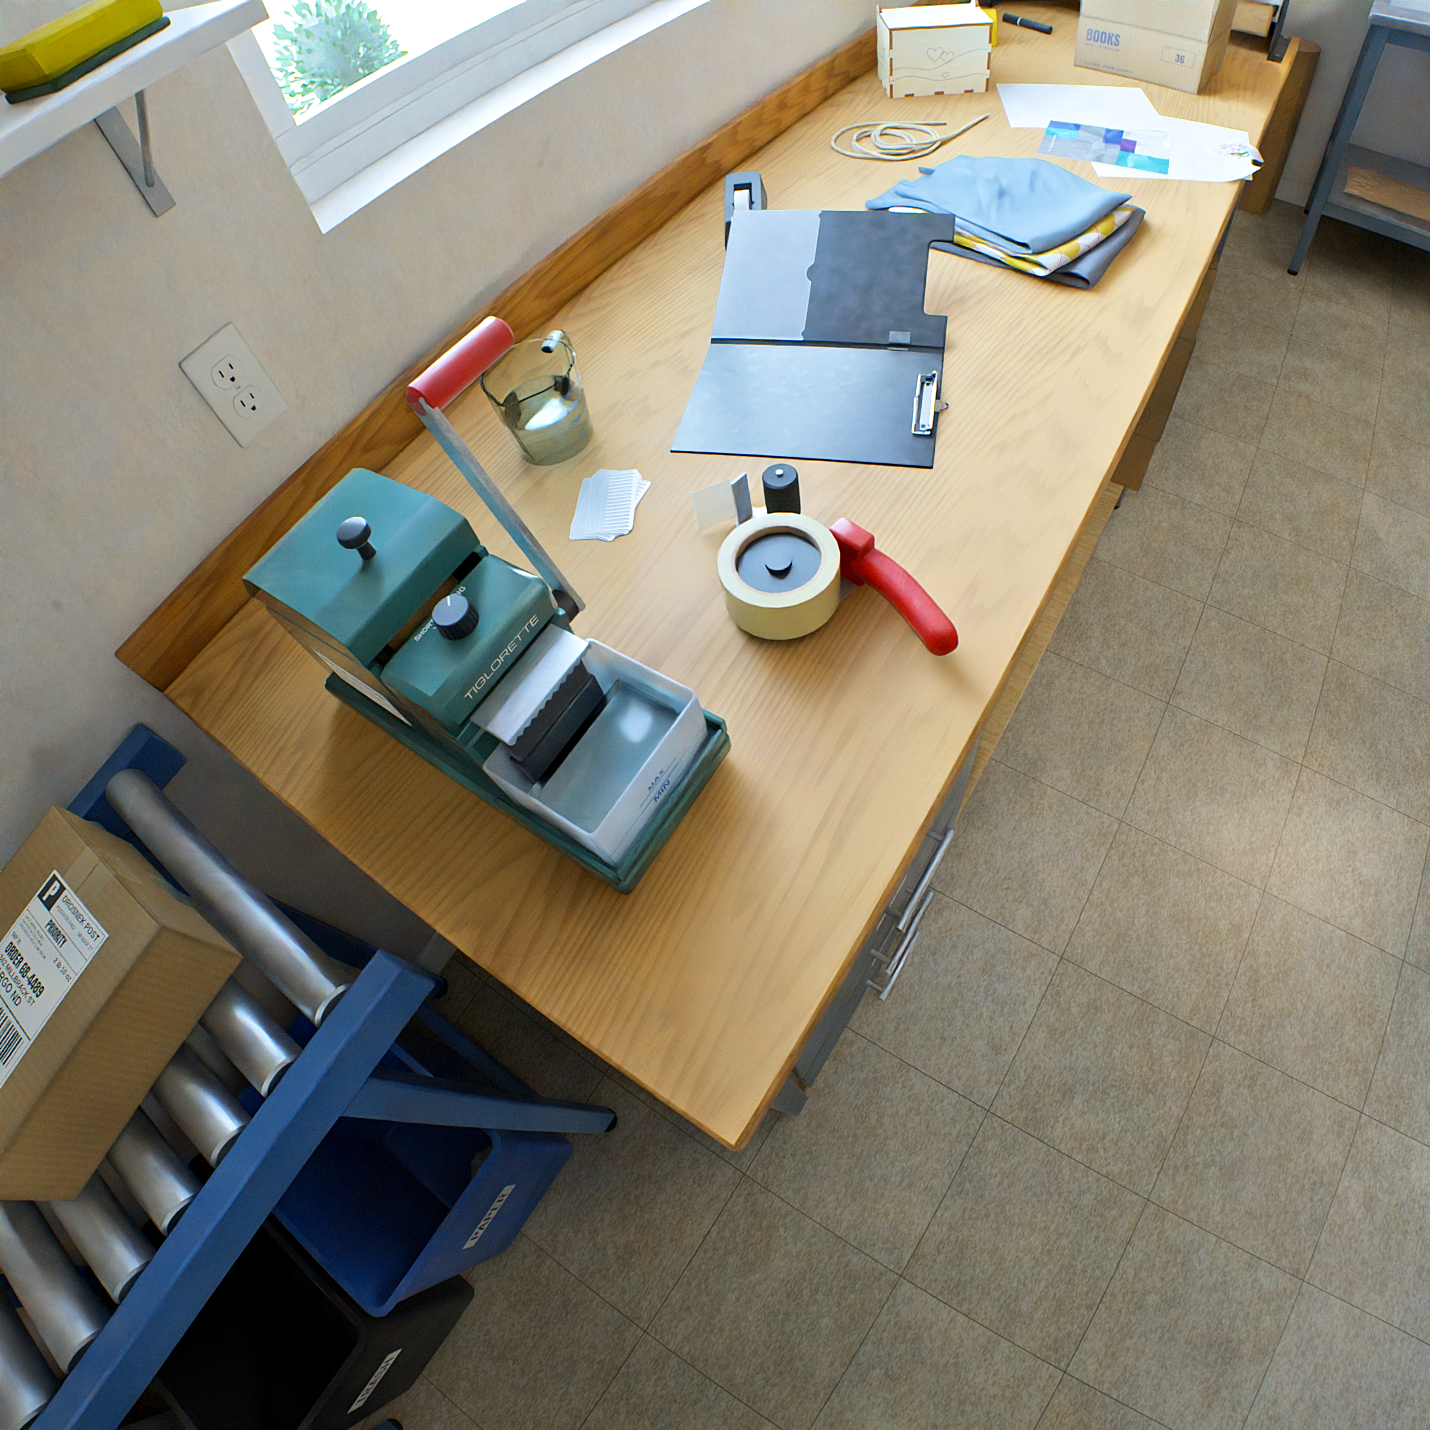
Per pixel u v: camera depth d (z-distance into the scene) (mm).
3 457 561
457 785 666
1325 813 1428
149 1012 538
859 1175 1233
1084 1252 1124
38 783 699
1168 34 1163
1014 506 748
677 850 613
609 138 981
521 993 570
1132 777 1524
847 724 651
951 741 631
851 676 673
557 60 918
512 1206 1132
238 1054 572
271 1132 542
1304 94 2136
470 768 622
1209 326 2204
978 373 854
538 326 1002
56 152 490
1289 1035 1239
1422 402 1963
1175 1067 1247
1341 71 2110
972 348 878
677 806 597
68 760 721
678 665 701
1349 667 1578
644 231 1084
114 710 749
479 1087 859
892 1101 1287
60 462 607
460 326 910
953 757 624
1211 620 1682
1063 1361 1046
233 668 769
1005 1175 1203
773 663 690
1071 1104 1244
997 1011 1339
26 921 538
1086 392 821
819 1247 1184
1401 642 1590
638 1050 540
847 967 560
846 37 1302
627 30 953
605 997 561
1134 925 1380
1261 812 1449
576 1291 1184
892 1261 1159
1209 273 1234
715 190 1149
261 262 687
